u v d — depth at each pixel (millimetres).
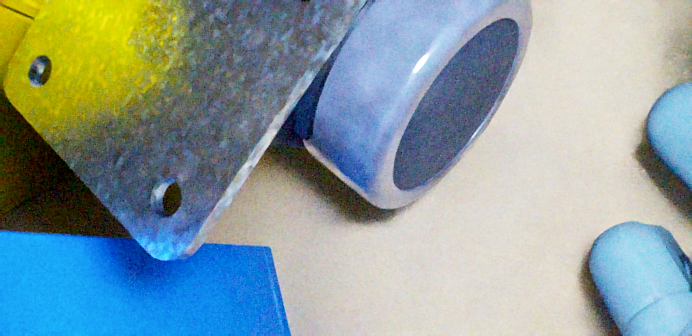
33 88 97
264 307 145
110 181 87
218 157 80
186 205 81
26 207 200
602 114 129
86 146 90
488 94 124
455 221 139
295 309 153
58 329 91
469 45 102
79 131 91
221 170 79
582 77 132
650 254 97
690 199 120
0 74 133
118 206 86
